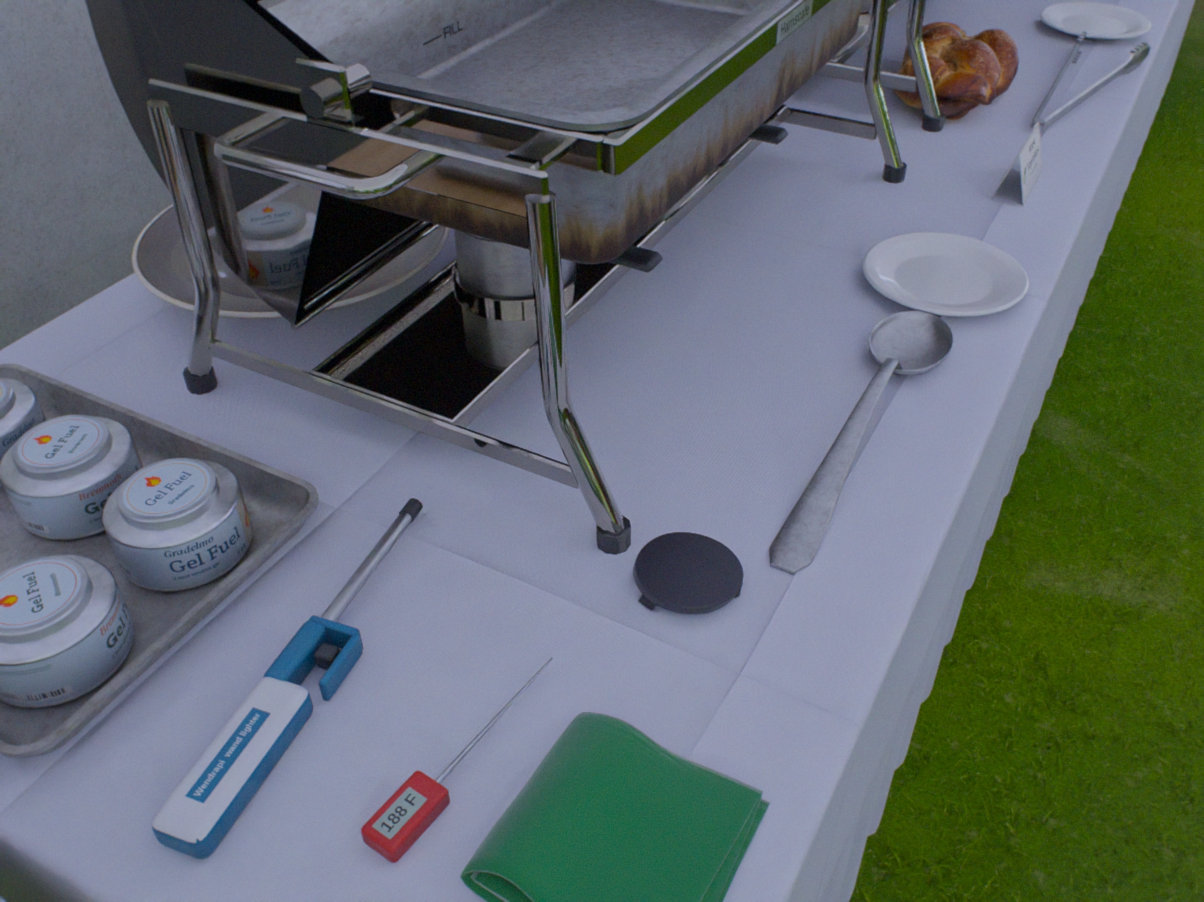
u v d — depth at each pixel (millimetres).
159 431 792
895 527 739
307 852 557
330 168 696
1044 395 2002
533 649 659
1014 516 1851
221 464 771
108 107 2124
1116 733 1509
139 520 671
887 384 866
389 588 699
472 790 584
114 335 933
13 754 575
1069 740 1488
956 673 1578
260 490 760
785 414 837
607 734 587
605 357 900
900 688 805
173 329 939
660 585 679
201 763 572
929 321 918
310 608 687
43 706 623
